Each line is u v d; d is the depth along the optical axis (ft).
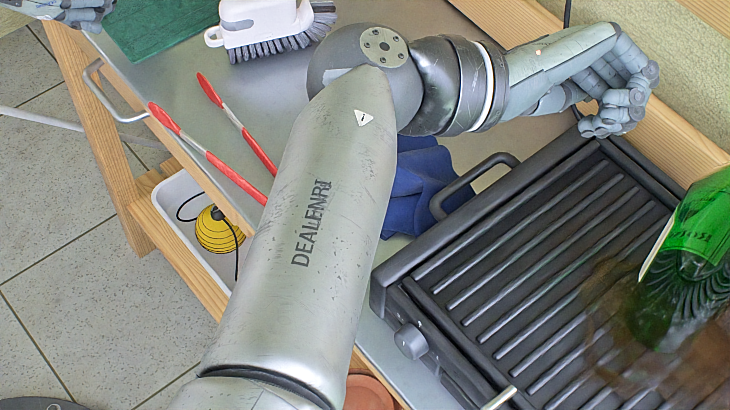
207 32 3.424
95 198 6.533
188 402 1.310
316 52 1.808
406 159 3.112
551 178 2.915
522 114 2.066
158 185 5.550
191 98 3.440
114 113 3.687
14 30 7.385
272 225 1.527
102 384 5.782
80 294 6.120
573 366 2.607
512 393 2.501
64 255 6.278
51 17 3.325
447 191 2.937
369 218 1.573
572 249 2.815
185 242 5.339
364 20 3.672
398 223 3.127
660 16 3.160
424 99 1.837
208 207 5.417
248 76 3.503
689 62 3.169
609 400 2.554
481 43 1.909
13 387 5.760
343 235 1.513
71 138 6.815
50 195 6.540
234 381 1.308
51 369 5.830
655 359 2.623
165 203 5.660
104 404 5.711
